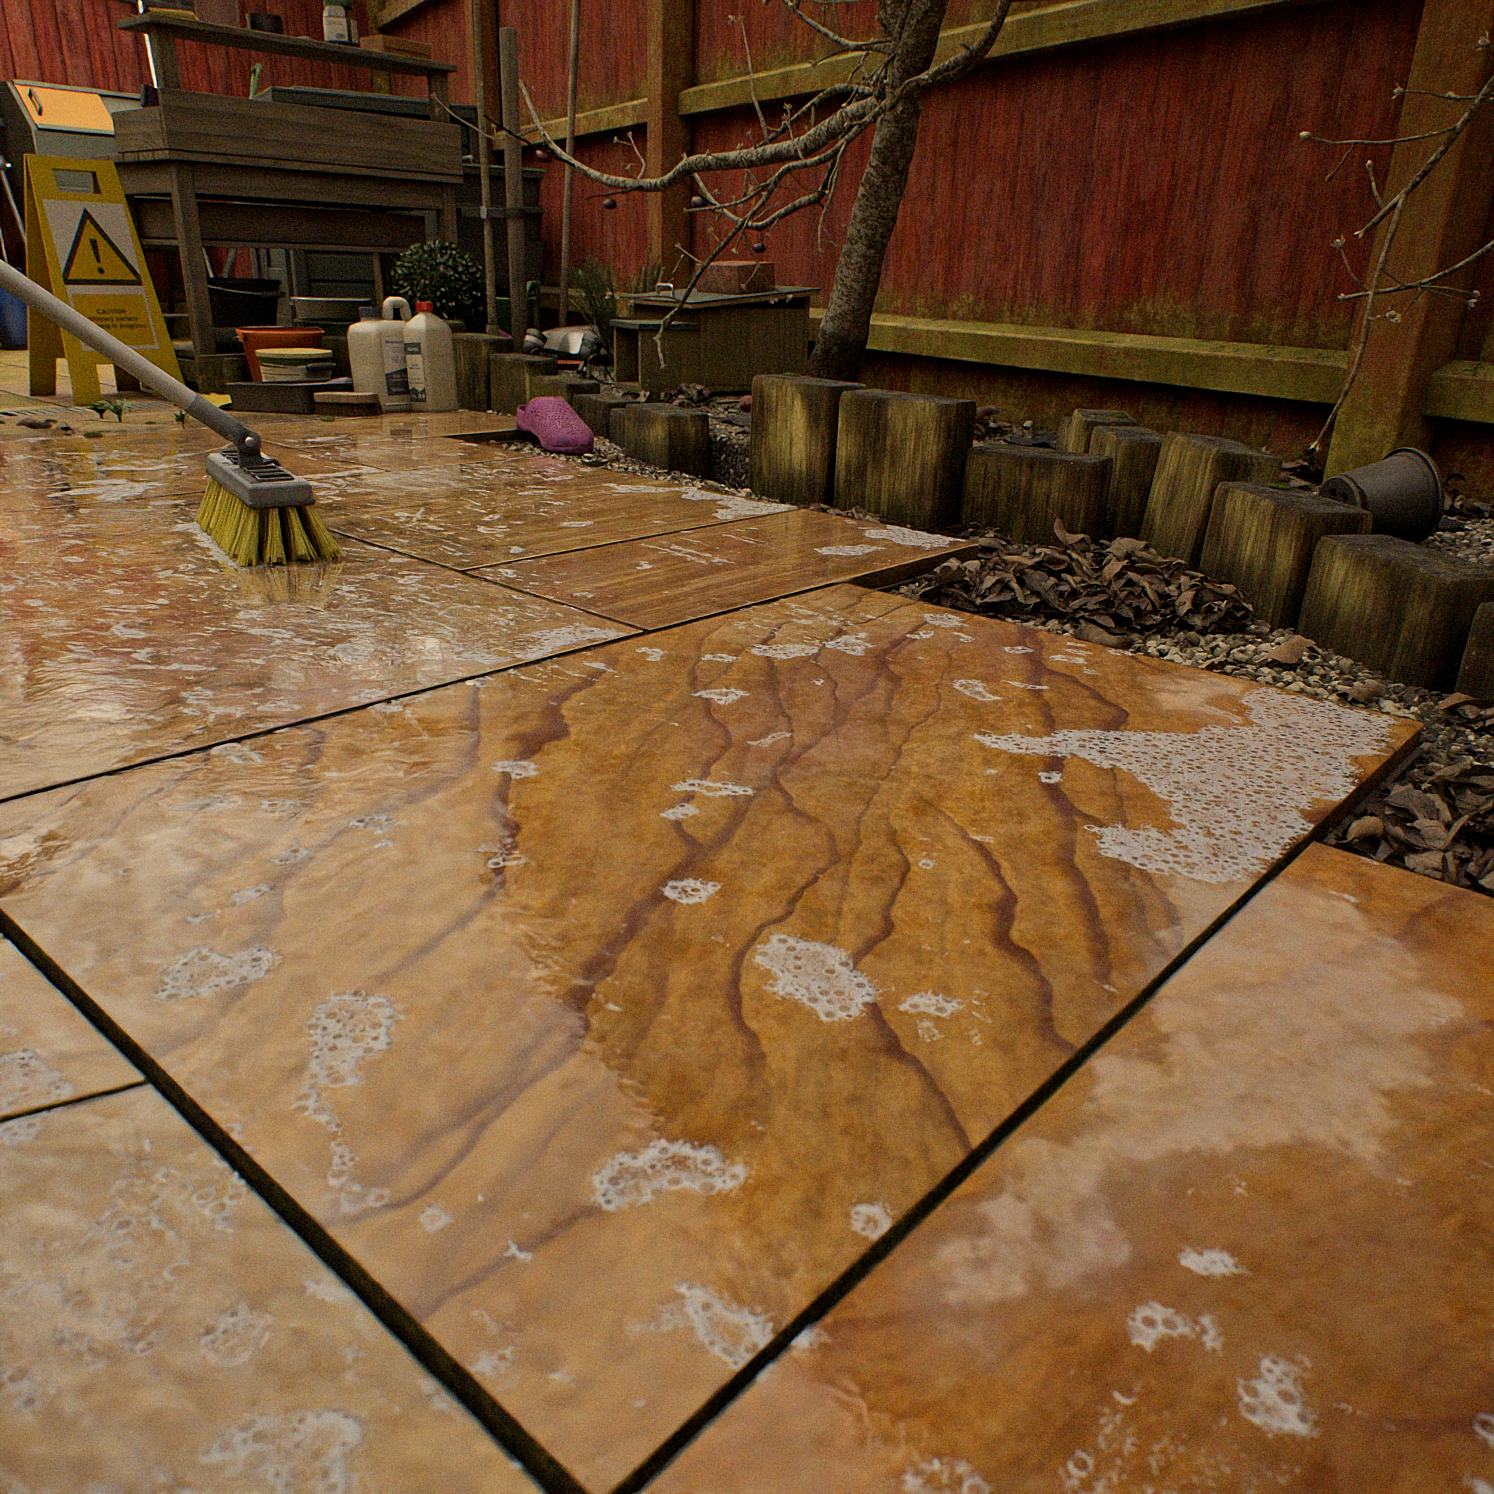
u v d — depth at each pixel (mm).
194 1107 476
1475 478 1708
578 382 2624
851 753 845
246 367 3227
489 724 870
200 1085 483
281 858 666
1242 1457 347
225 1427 343
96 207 3072
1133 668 1059
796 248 3105
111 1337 370
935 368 2706
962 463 1693
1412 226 1626
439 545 1397
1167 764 849
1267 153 1911
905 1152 463
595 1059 509
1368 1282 410
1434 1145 478
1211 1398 365
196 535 1396
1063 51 2237
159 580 1203
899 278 2755
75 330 1204
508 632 1083
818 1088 497
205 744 812
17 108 4351
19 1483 326
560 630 1096
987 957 598
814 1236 421
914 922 628
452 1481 331
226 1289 388
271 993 545
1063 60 2241
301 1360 365
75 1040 506
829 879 668
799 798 769
